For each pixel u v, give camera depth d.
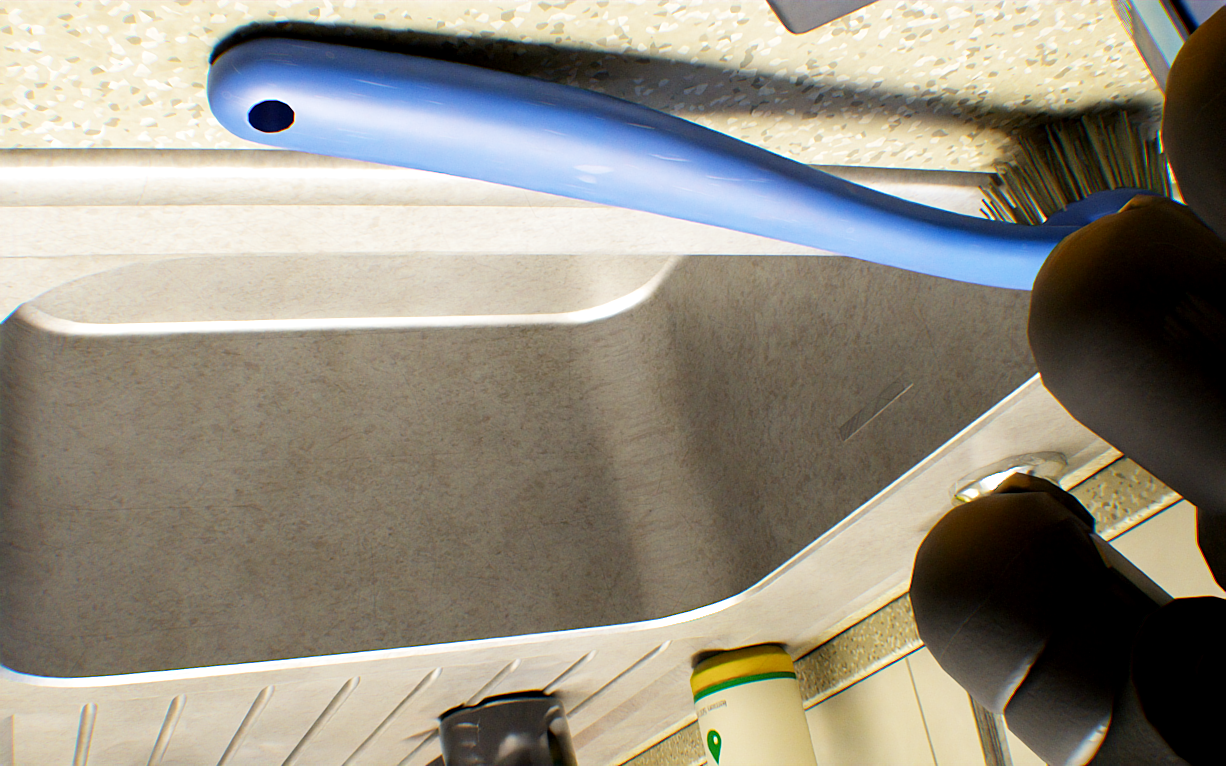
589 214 0.351
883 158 0.361
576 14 0.283
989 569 0.099
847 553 0.702
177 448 0.693
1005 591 0.098
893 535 0.690
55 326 0.682
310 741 0.856
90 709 0.693
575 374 0.792
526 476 0.758
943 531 0.103
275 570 0.689
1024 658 0.097
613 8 0.284
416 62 0.276
